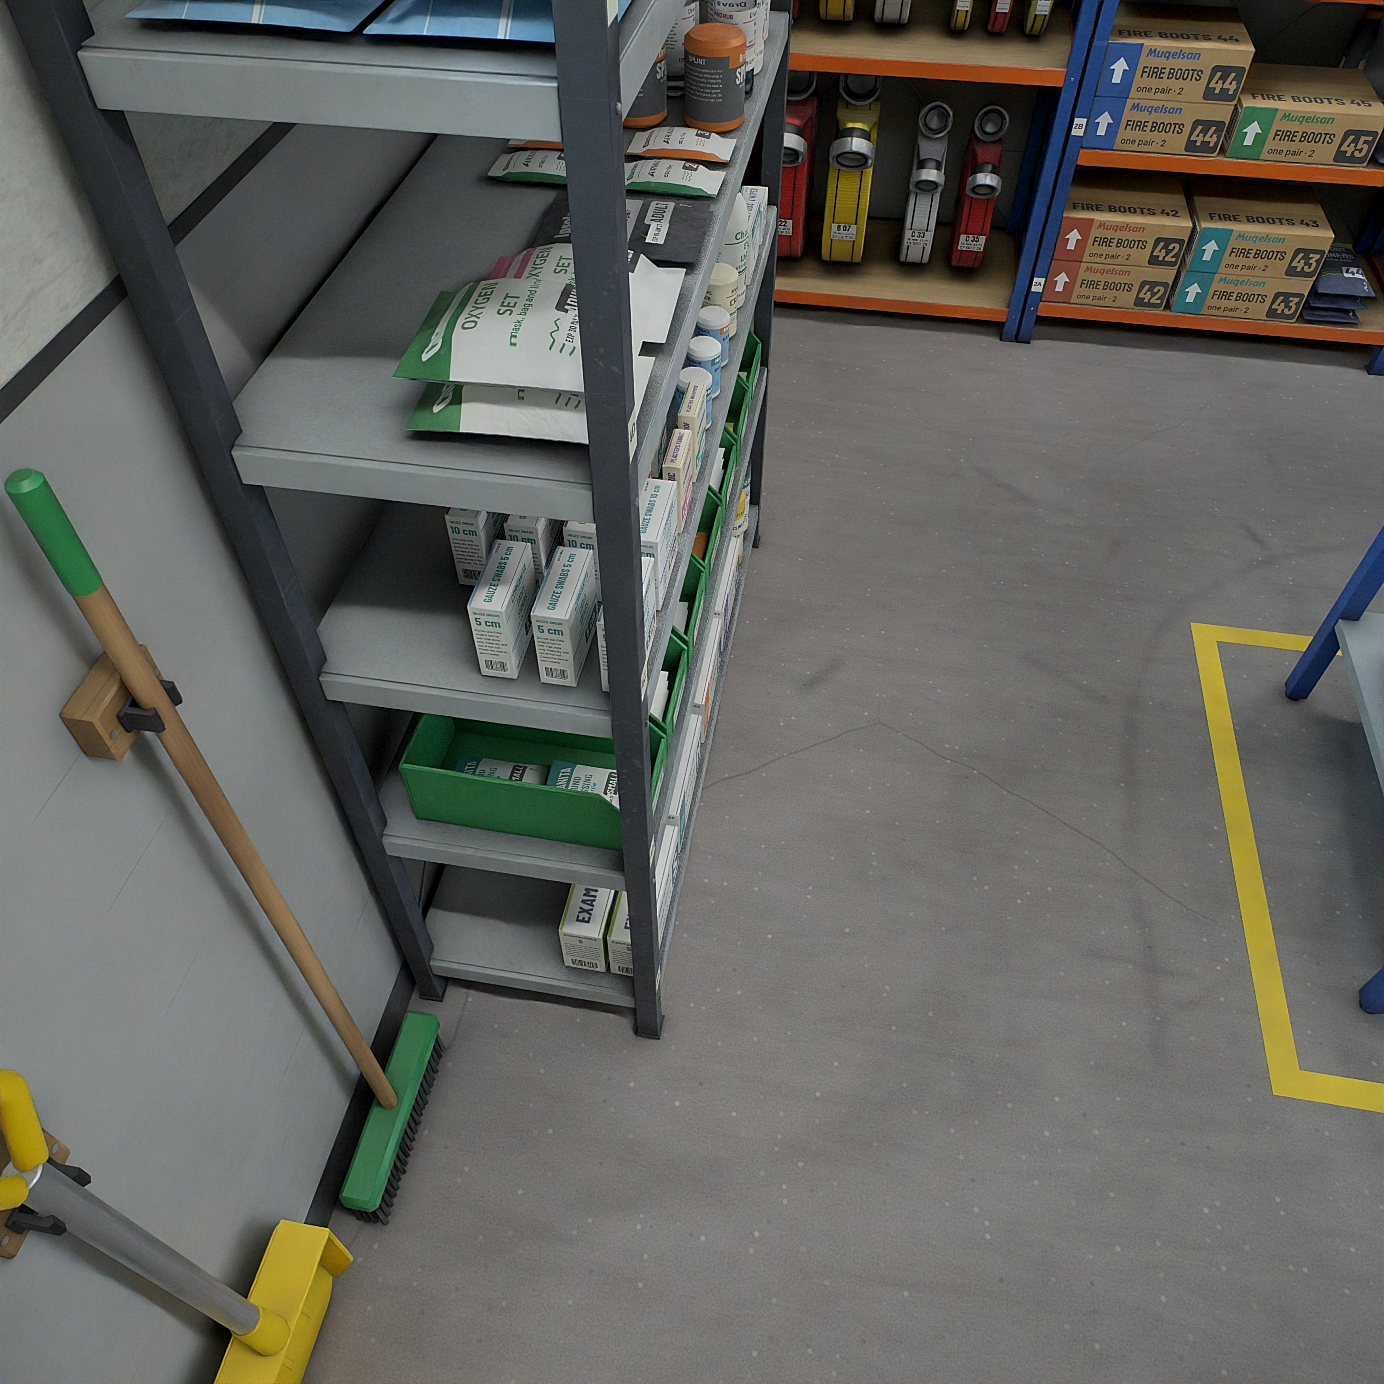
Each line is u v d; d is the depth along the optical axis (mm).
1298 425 2978
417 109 750
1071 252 3042
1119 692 2351
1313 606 2520
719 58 1398
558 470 996
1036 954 1947
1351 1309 1577
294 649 1223
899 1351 1545
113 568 960
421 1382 1523
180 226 989
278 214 1149
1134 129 2782
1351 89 2763
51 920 940
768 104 1895
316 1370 1533
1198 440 2936
